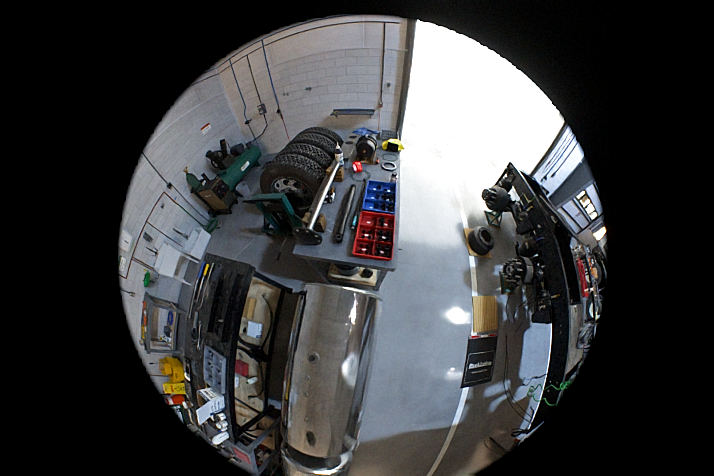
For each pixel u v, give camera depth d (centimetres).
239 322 86.5
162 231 118.5
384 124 246.7
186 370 51.6
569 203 172.5
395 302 176.3
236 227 225.0
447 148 337.8
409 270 192.1
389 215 108.6
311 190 167.6
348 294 87.5
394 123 240.3
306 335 78.3
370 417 117.3
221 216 240.1
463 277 186.8
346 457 53.4
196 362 60.5
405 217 225.5
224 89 105.2
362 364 78.7
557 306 73.2
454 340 154.0
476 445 66.7
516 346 136.6
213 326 76.4
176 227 153.2
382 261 99.5
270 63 92.8
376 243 103.7
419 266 194.1
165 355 87.8
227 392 56.1
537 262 151.7
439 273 189.8
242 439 64.3
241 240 213.1
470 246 204.4
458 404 114.8
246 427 57.4
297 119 240.9
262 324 143.3
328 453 42.4
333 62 119.1
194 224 201.3
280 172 138.6
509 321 154.2
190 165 143.7
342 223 104.9
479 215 233.1
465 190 259.6
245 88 130.0
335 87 173.0
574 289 71.6
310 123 253.8
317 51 91.4
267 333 134.0
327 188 110.6
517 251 154.5
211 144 172.7
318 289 88.8
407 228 217.4
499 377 121.1
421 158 299.9
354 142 156.8
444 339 155.6
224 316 81.6
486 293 175.9
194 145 129.9
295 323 87.6
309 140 156.7
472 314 165.6
